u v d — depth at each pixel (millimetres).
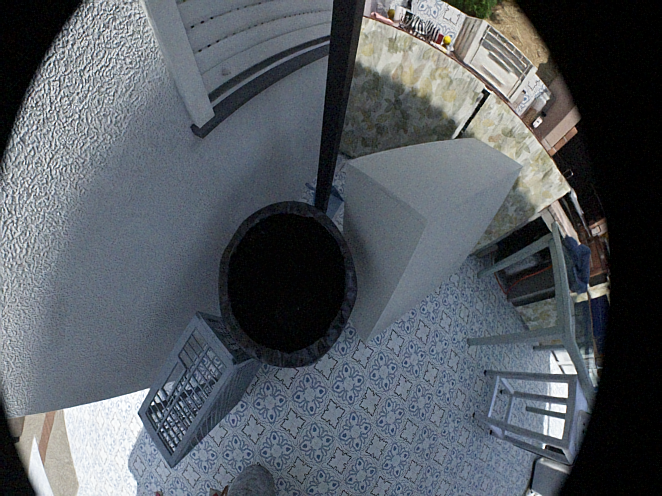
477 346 977
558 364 804
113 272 335
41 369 168
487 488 635
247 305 584
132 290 416
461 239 535
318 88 734
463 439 794
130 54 152
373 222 477
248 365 602
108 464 693
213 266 774
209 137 430
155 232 421
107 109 172
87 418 770
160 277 508
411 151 502
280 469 809
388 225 415
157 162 331
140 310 473
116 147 225
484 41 307
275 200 1003
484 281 1127
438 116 712
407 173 405
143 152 287
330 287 636
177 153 369
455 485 699
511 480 599
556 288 389
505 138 488
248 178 693
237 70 354
